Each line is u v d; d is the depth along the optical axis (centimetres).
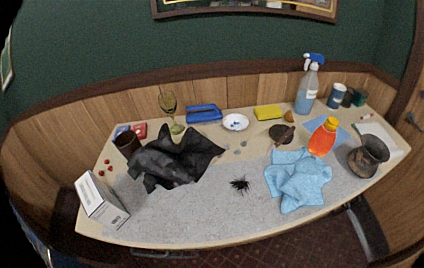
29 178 45.3
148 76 50.5
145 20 38.8
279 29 48.8
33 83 32.4
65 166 73.1
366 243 61.7
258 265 72.0
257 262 74.0
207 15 42.3
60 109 47.3
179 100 60.5
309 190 33.1
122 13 35.0
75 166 74.7
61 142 59.1
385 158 27.7
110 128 61.8
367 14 45.4
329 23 48.7
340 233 79.4
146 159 35.2
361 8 43.6
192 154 44.7
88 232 21.7
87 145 65.2
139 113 60.4
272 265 70.8
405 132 49.5
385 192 60.0
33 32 18.8
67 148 63.1
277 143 46.1
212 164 43.6
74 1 24.4
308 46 54.7
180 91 58.0
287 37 51.2
